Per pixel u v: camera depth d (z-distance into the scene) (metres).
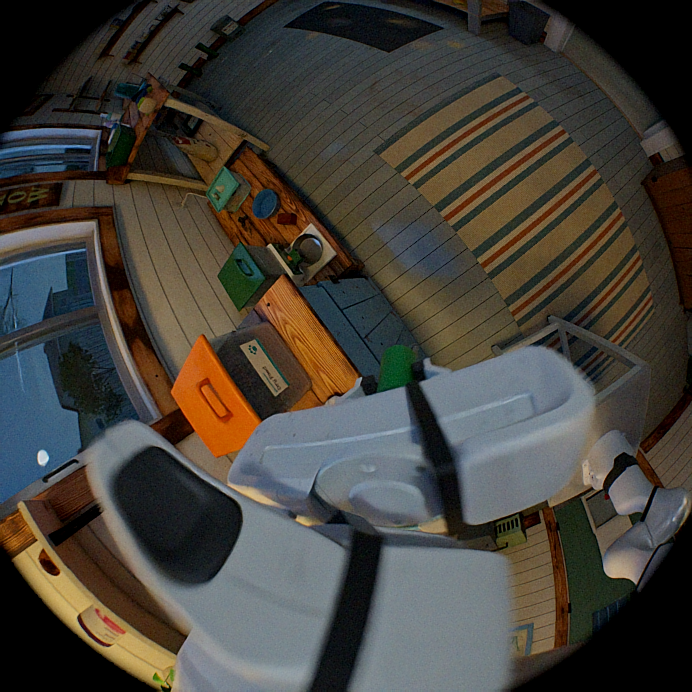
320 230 0.910
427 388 0.112
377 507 0.077
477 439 0.056
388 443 0.072
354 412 0.122
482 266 0.914
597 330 0.681
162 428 0.430
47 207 0.231
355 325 0.601
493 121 0.609
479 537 0.847
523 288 0.851
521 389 0.075
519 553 0.817
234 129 0.823
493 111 0.578
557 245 0.702
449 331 1.071
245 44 0.769
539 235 0.736
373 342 0.631
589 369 0.744
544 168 0.590
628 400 0.220
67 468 0.190
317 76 0.824
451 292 1.016
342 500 0.084
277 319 0.468
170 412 0.472
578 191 0.531
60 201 0.288
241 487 0.092
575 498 0.808
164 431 0.430
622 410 0.233
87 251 0.458
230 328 0.826
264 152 1.148
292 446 0.116
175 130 1.176
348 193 1.060
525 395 0.073
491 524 0.963
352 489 0.078
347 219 1.107
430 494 0.071
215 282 0.883
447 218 0.913
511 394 0.076
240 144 0.964
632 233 0.387
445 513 0.057
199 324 0.717
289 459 0.107
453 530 0.062
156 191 0.801
